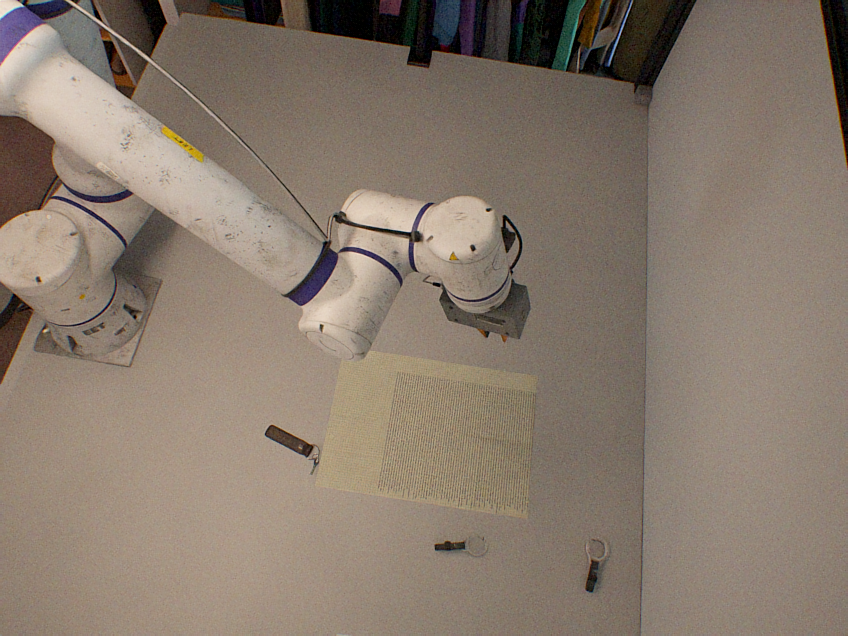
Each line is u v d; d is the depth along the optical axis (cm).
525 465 128.2
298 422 129.4
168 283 140.7
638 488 127.5
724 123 117.0
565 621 116.8
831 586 67.6
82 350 129.1
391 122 162.5
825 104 84.2
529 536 122.7
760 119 102.7
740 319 98.7
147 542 118.5
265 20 197.7
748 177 103.7
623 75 190.4
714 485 98.0
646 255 150.3
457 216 83.5
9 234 110.6
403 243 86.4
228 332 136.7
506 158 159.7
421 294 142.8
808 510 73.9
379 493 124.5
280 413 130.0
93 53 86.4
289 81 166.4
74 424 126.8
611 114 167.6
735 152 110.2
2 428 125.7
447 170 157.2
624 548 122.6
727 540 91.2
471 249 81.8
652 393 131.5
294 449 126.9
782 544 77.8
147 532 119.2
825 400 74.2
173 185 72.2
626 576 120.5
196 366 133.2
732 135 112.6
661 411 124.9
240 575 117.1
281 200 151.1
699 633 94.5
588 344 140.0
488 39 187.8
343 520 122.1
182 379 131.8
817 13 89.8
